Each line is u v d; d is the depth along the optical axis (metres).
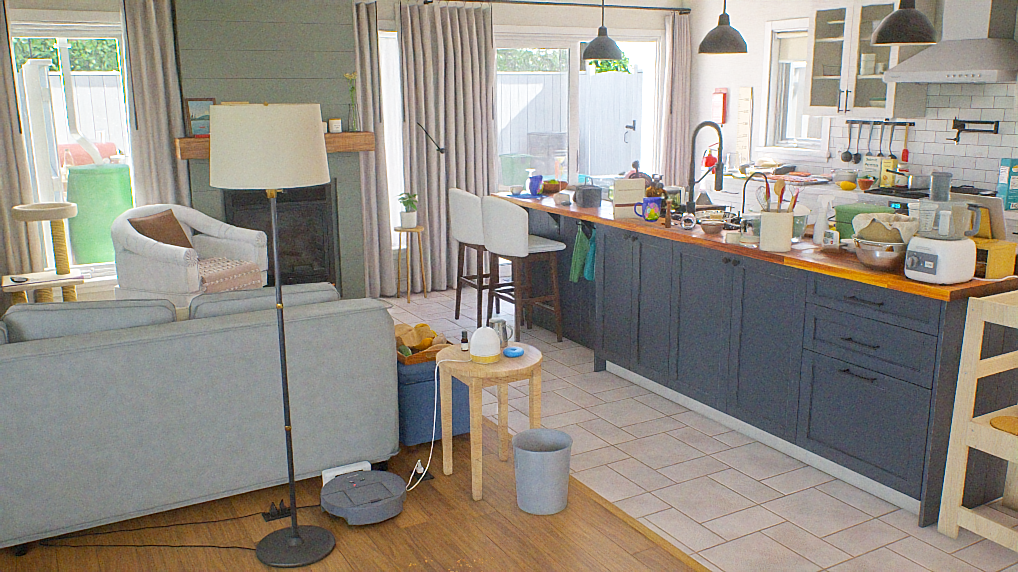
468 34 6.853
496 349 3.458
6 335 3.104
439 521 3.325
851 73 6.006
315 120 2.759
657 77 7.914
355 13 6.391
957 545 3.121
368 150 6.293
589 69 12.309
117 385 3.106
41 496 3.051
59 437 3.043
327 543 3.137
